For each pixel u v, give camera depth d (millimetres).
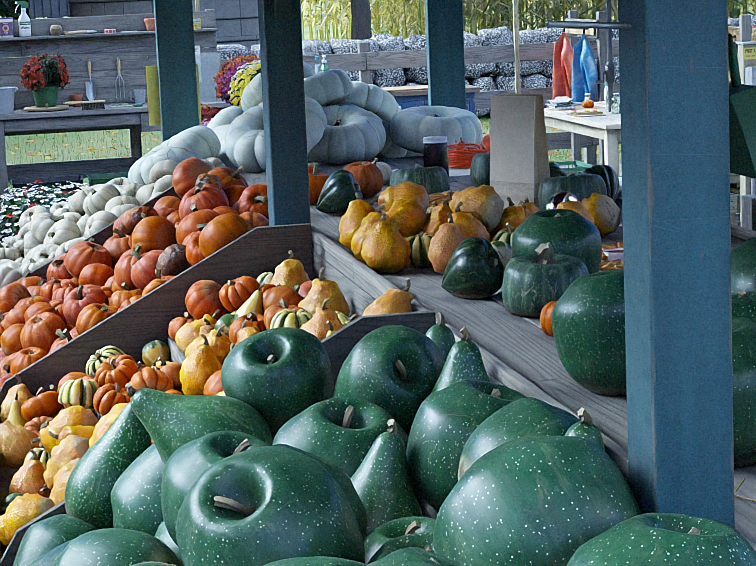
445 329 2980
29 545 3012
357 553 2240
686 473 2013
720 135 1965
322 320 3623
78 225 6225
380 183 5393
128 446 3088
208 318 4220
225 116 6830
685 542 1803
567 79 15280
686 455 2010
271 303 4013
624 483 2025
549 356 3137
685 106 1953
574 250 3651
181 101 7029
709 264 1984
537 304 3453
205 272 4449
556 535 1954
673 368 1993
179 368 3989
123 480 2956
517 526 1966
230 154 6242
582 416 2229
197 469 2577
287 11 4493
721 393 2007
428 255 4012
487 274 3659
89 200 6172
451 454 2529
